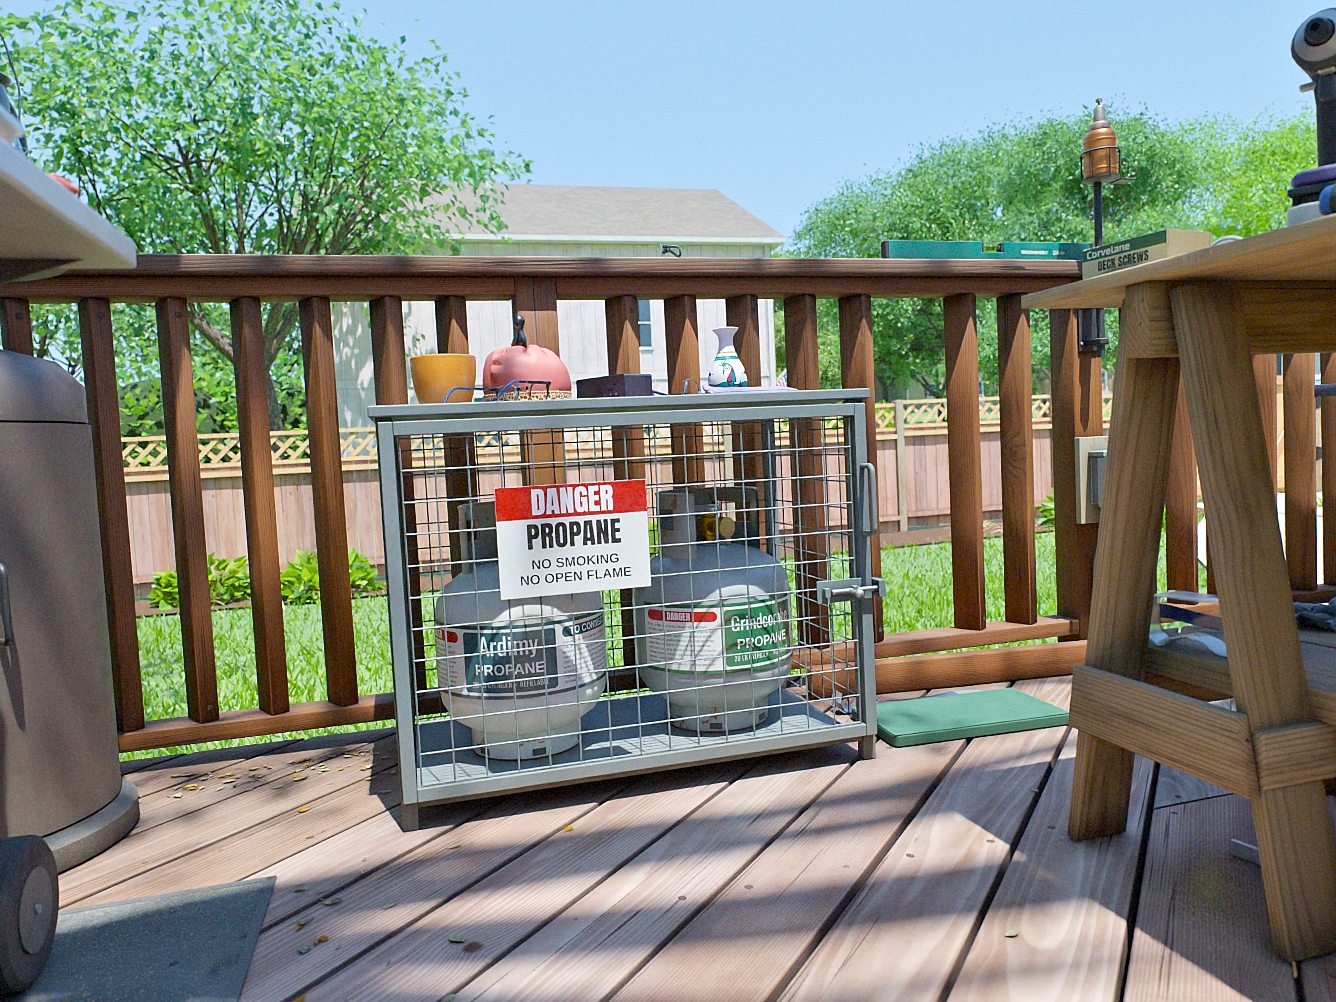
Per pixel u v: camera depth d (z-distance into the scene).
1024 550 2.337
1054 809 1.412
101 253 0.742
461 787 1.452
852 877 1.226
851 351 2.209
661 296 2.075
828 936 1.086
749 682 1.675
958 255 2.273
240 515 8.598
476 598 1.452
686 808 1.486
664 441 9.684
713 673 1.659
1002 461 2.365
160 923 1.190
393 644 1.415
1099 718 1.205
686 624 1.664
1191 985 0.956
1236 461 1.048
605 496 1.498
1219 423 1.048
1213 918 1.082
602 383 1.825
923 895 1.171
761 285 2.099
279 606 1.862
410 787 1.430
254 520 1.843
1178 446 2.481
